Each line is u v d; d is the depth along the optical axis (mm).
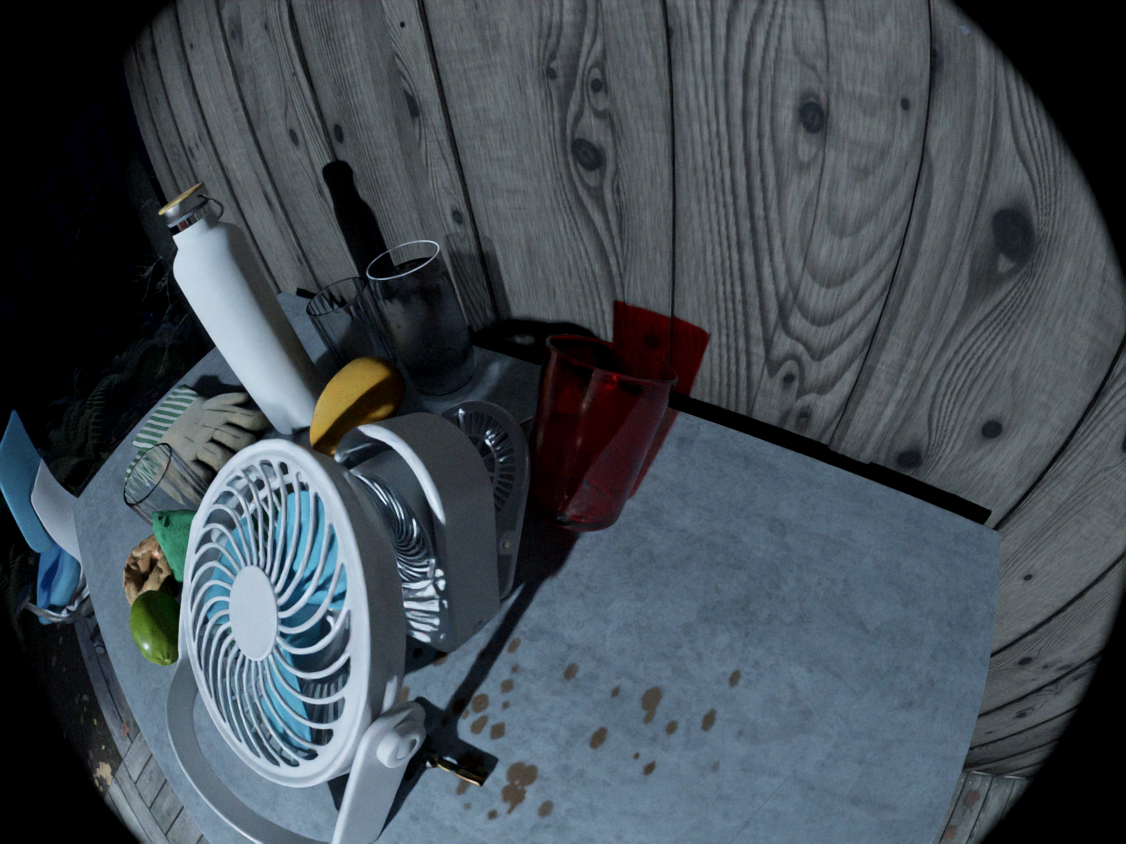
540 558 306
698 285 321
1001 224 155
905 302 226
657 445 356
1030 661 330
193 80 410
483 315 472
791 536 288
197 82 410
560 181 316
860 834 149
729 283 305
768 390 352
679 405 424
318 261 598
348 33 278
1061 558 238
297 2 257
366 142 377
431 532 218
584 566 298
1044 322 166
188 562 231
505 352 505
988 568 233
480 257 415
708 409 406
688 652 250
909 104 148
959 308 208
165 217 243
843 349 285
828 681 220
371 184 421
